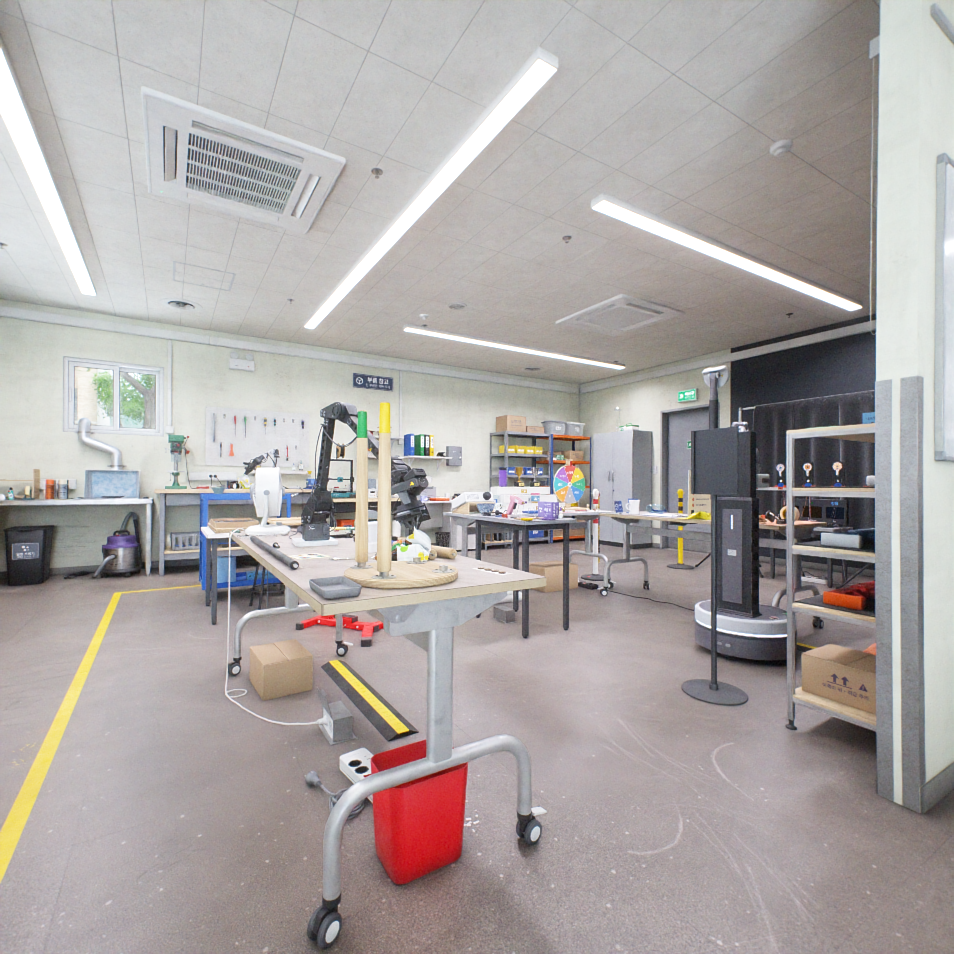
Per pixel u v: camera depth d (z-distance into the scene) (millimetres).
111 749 1823
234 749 1820
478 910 1140
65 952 1044
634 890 1199
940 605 1594
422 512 1657
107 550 5083
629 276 4384
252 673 2406
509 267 4208
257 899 1170
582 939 1071
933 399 1569
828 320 5552
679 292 4746
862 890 1210
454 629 3315
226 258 4075
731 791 1586
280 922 1110
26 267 4292
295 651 2399
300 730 1958
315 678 2477
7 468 5047
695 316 5419
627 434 7578
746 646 2695
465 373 7783
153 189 3081
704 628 2869
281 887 1204
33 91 2369
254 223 3525
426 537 1601
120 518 5524
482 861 1286
